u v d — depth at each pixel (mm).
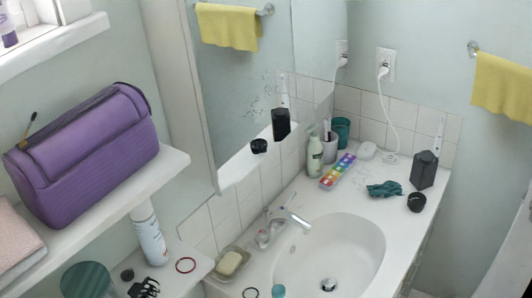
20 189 524
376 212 1150
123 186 617
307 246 1208
